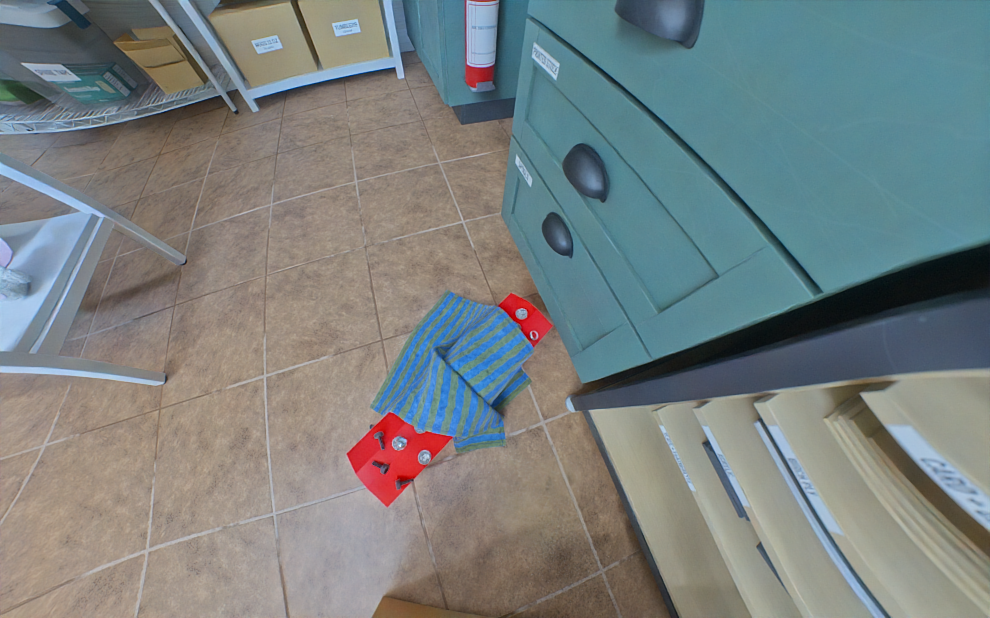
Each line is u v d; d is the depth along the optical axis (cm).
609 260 34.4
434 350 52.0
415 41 114.4
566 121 34.6
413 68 130.0
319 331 66.8
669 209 23.5
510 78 94.4
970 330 9.1
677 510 43.2
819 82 11.6
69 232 47.4
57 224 48.3
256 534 47.4
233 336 65.1
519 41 83.2
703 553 40.3
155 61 87.1
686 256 24.1
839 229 12.7
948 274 28.5
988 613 13.9
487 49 73.7
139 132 107.3
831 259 13.4
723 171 17.9
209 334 65.0
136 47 82.2
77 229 47.8
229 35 86.1
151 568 43.0
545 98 37.2
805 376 15.3
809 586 19.4
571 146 35.4
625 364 37.5
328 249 77.7
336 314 69.0
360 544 48.3
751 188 16.5
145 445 52.4
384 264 76.0
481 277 75.2
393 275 74.5
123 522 45.8
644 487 44.8
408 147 99.3
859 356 12.4
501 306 57.8
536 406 61.3
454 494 53.1
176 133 106.1
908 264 11.5
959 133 8.9
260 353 63.6
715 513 28.0
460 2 68.5
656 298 29.4
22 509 46.1
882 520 15.7
